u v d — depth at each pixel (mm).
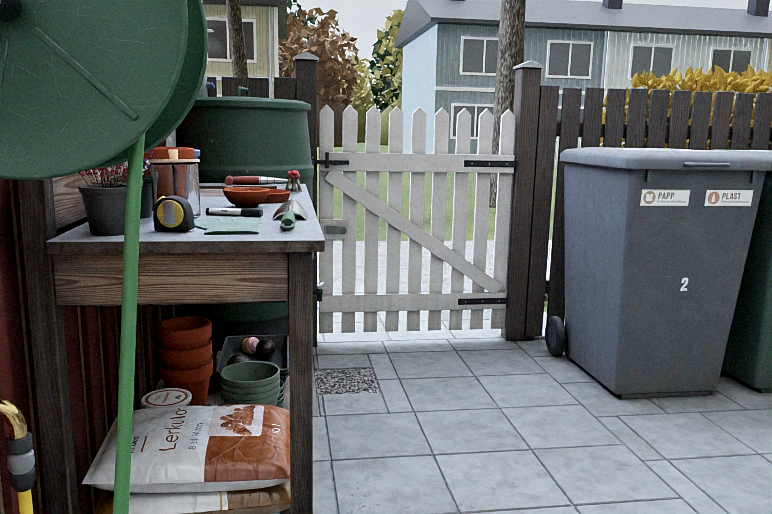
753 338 2819
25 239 1158
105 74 708
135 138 724
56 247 1154
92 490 1686
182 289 1223
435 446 2301
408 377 2940
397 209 3280
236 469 1377
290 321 1258
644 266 2596
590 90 3280
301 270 1241
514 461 2207
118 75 710
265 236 1250
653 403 2723
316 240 1219
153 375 2483
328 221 3219
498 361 3169
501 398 2727
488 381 2911
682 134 3399
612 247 2672
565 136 3308
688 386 2770
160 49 711
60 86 702
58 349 1207
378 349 3309
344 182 3193
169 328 1978
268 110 2498
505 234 3390
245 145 2477
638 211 2532
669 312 2665
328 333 3551
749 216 2607
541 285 3450
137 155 756
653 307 2649
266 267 1238
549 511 1918
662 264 2605
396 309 3360
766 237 2701
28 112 704
